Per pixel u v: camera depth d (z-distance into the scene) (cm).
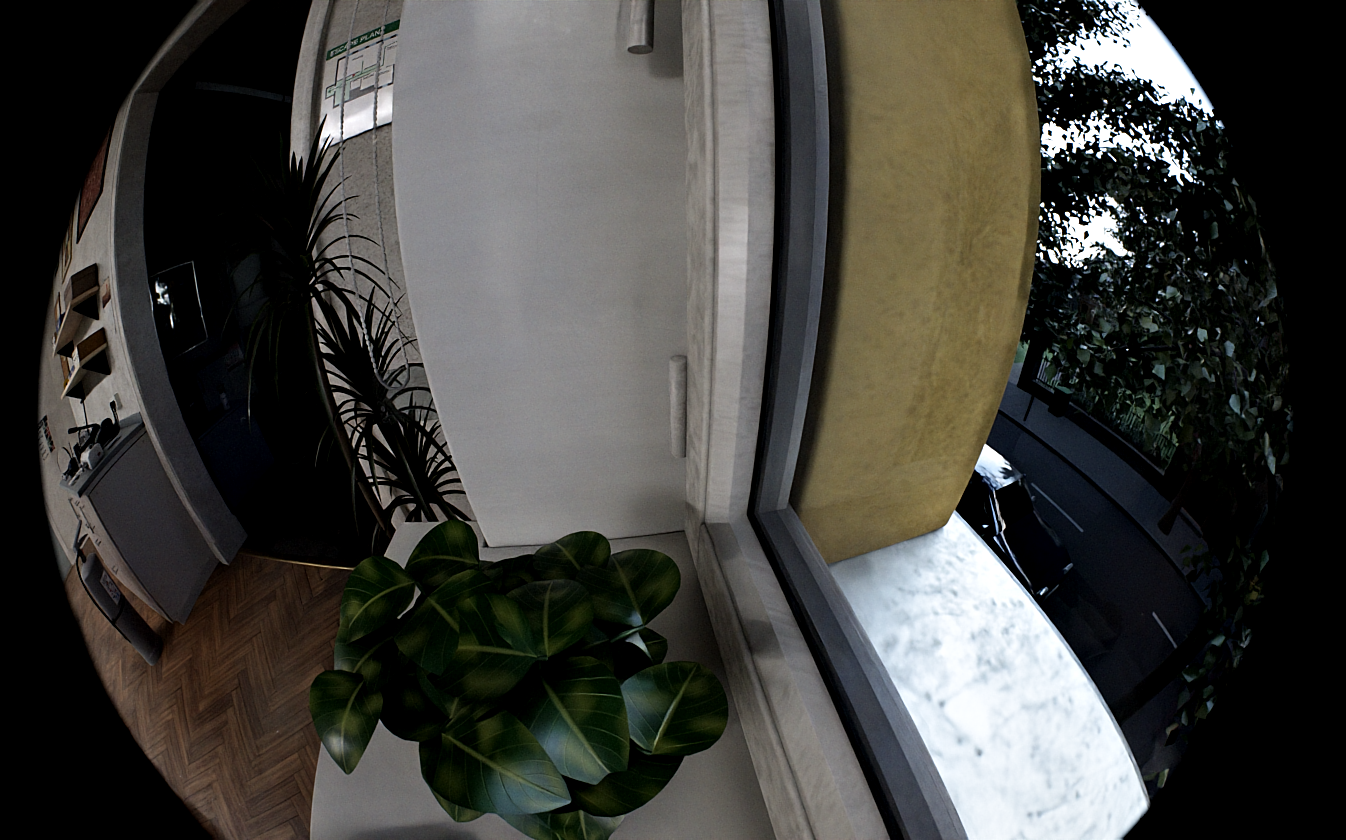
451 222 23.6
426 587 15.1
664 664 14.0
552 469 35.4
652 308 29.7
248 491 141.3
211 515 92.4
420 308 26.2
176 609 51.5
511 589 15.7
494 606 13.4
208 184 148.4
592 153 23.2
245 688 51.2
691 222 21.1
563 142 22.4
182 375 170.0
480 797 6.9
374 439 58.9
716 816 15.4
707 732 10.7
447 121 19.6
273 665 66.7
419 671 10.7
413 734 8.8
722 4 11.4
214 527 92.8
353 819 9.1
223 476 120.1
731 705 23.6
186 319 169.1
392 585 14.1
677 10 17.7
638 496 38.6
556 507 37.7
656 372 32.4
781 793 11.6
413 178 21.1
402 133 19.1
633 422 34.4
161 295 122.6
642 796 8.6
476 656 11.5
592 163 23.5
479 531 40.6
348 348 45.8
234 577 92.4
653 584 17.5
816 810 9.3
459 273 25.6
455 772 7.5
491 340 28.6
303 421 236.9
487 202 23.5
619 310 29.4
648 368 32.1
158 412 61.6
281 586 99.7
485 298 27.0
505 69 18.5
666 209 26.1
